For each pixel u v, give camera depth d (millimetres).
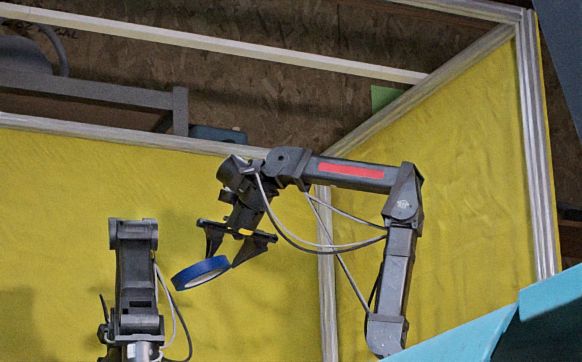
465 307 3038
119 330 2443
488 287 2968
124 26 2921
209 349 3429
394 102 3311
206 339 3433
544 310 1127
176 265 3447
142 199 3452
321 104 4375
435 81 3152
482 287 2989
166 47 4198
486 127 3020
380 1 4743
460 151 3103
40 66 3686
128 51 4142
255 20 4350
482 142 3030
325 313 3544
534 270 2826
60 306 3297
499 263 2934
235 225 2750
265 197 2681
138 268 2507
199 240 3490
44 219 3334
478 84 3061
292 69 4362
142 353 2362
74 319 3306
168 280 3426
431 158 3214
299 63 3107
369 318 2593
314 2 4457
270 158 2708
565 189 4692
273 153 2716
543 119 2821
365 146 3498
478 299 2999
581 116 1222
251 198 2716
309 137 4328
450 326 3093
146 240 2574
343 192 3585
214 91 4229
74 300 3318
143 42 4170
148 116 3718
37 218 3328
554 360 1387
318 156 2698
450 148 3147
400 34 4566
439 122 3195
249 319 3491
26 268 3289
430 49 4601
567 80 1228
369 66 3151
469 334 1189
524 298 1152
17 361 3228
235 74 4274
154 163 3486
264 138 4261
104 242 3382
